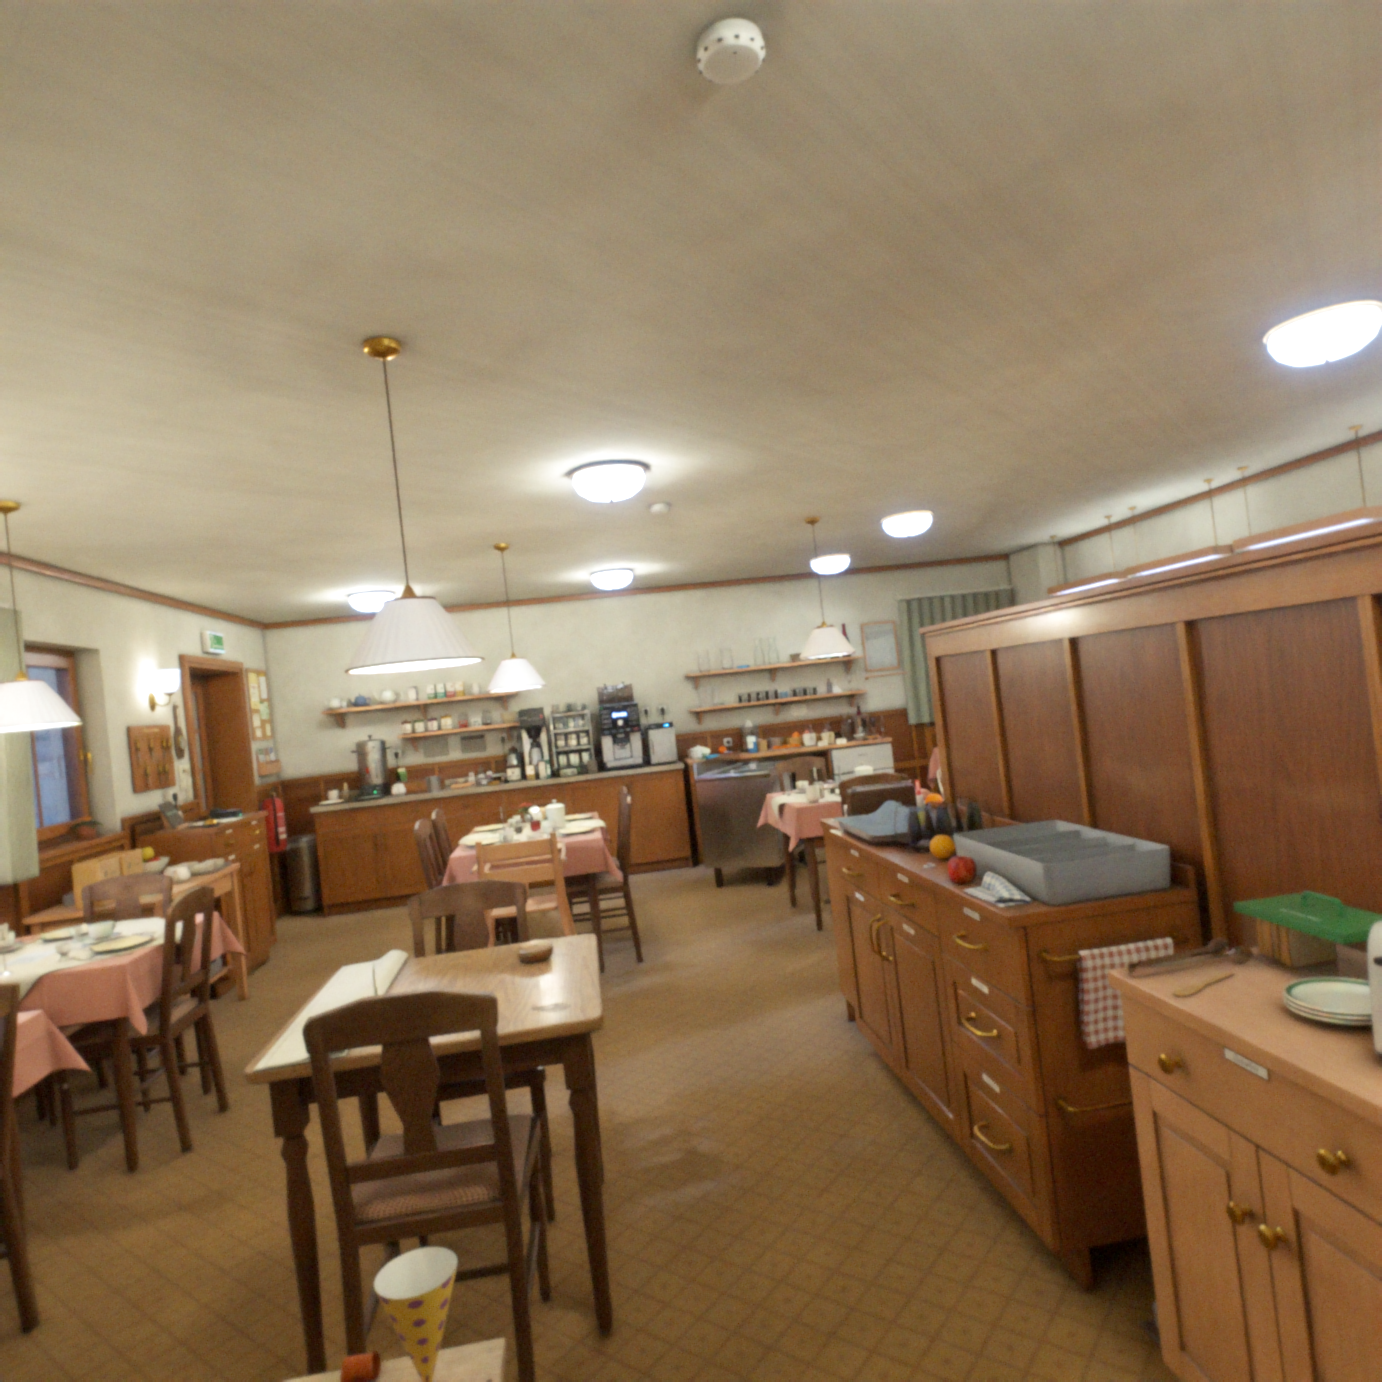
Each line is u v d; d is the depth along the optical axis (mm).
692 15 1382
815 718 8471
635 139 1671
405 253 1983
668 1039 3885
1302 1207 1320
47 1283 2564
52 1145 3494
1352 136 1931
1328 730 1733
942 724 3530
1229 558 1892
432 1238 2577
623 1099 3345
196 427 2910
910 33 1472
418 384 2752
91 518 3858
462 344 2495
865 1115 3020
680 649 8366
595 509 4767
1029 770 2910
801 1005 4119
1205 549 5884
